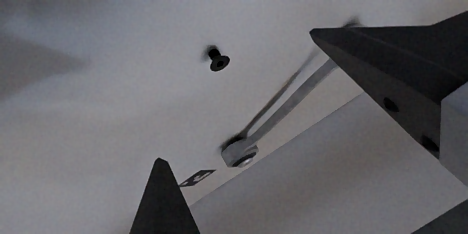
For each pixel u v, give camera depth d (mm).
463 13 65
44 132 169
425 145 77
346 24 247
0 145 160
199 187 527
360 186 504
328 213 520
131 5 124
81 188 265
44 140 176
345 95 476
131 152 252
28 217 262
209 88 223
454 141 63
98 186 282
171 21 144
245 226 588
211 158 399
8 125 150
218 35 172
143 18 134
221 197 624
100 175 262
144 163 290
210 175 486
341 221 508
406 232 462
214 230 618
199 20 153
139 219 100
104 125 194
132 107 193
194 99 226
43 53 123
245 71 229
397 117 87
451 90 57
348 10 227
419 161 471
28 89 136
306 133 564
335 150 534
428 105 61
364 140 514
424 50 66
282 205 561
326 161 538
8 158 173
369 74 81
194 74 196
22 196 223
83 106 166
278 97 320
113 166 259
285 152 577
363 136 516
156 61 164
